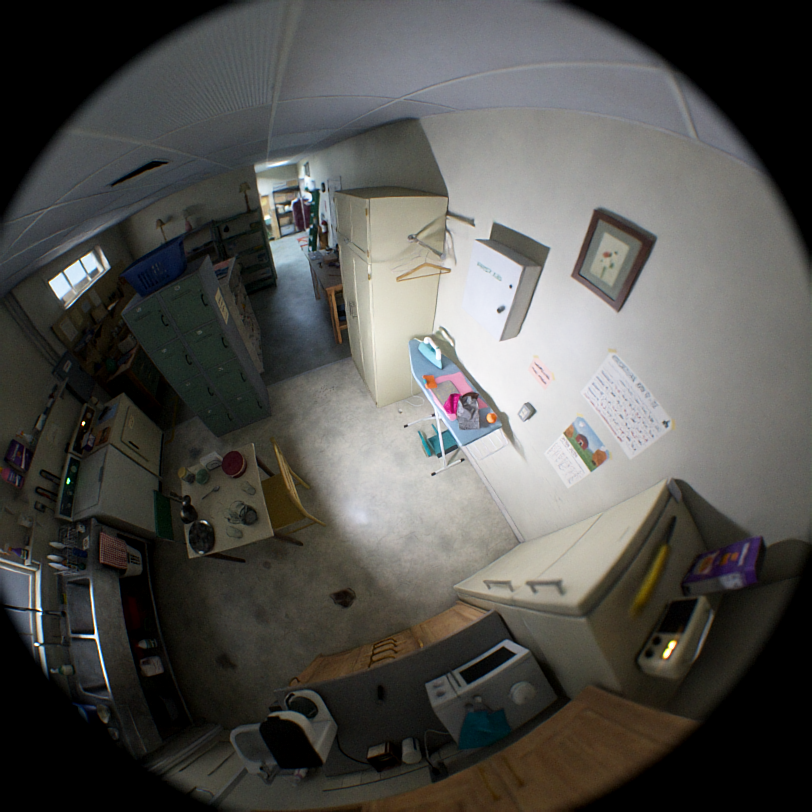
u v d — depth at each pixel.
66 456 1.003
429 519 2.091
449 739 0.486
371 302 1.717
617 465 0.899
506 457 1.829
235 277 2.466
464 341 1.844
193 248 3.041
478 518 2.086
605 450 0.958
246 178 2.766
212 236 3.026
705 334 0.382
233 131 0.666
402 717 0.588
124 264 2.247
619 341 0.744
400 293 1.756
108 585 0.775
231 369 1.971
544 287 1.006
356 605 1.628
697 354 0.431
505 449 1.812
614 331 0.751
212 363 1.816
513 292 1.045
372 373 2.391
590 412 1.005
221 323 1.614
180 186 1.855
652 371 0.634
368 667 0.832
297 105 0.565
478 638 0.855
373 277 1.560
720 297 0.287
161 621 1.163
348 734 0.506
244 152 1.396
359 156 1.937
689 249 0.323
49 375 0.919
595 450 1.021
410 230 1.374
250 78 0.225
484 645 0.827
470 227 1.252
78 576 0.601
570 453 1.198
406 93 0.542
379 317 1.852
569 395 1.108
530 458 1.559
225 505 1.368
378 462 2.404
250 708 0.866
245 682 1.032
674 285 0.433
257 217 3.500
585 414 1.038
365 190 1.424
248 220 3.452
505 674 0.567
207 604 1.422
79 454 1.158
